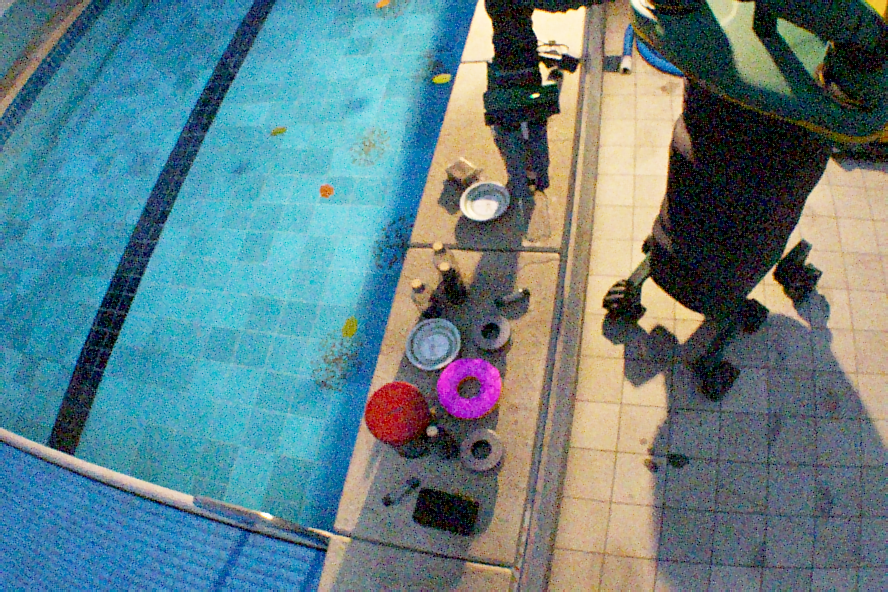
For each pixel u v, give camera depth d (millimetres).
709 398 1687
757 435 1592
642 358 1807
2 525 1188
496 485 891
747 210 1168
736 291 1429
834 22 673
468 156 1246
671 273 1421
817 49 900
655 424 1694
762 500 1497
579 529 1601
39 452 1272
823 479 1469
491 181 1195
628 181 2156
